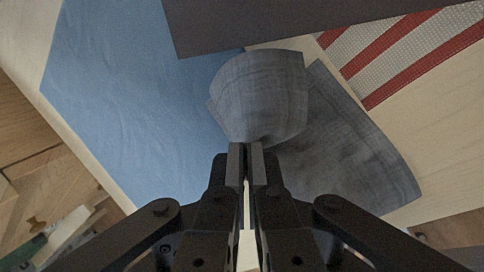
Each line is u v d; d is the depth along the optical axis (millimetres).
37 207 518
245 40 158
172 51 207
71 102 297
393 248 70
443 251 372
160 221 80
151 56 218
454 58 133
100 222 2127
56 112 322
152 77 228
